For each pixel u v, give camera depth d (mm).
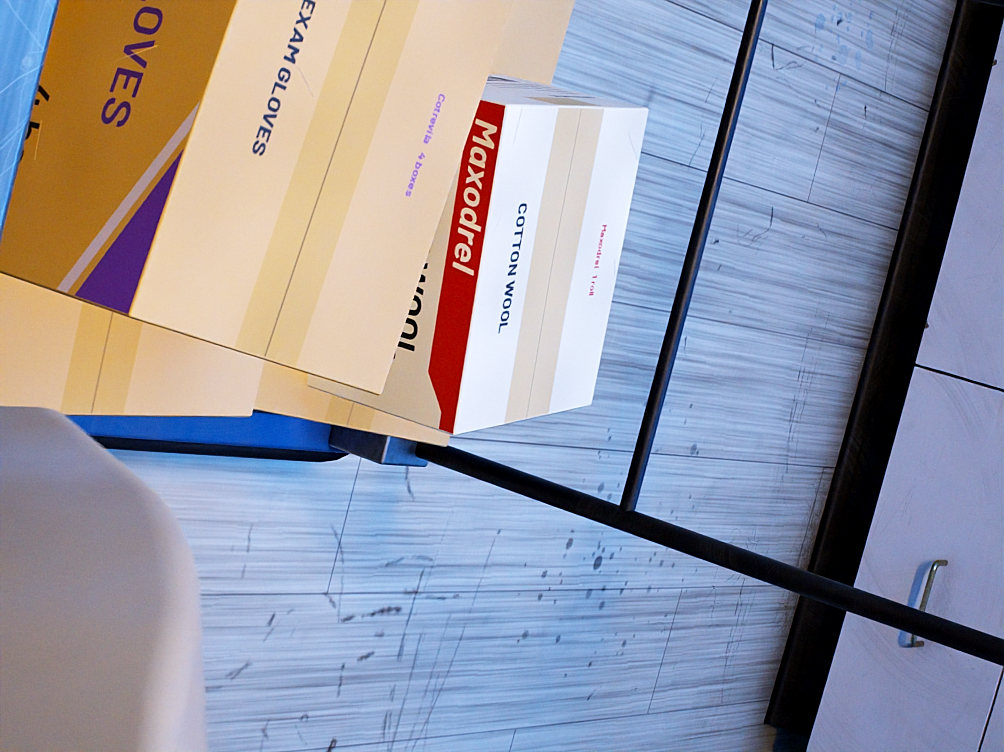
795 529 2726
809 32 2438
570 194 1350
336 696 2061
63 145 1050
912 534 2658
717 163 1566
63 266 1034
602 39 2125
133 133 1026
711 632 2621
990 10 2700
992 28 2697
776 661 2783
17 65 393
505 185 1294
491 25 1160
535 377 1373
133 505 183
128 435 1522
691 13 2237
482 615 2221
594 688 2436
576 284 1383
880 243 2709
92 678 153
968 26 2715
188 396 1248
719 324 2444
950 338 2647
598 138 1357
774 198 2470
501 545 2215
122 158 1026
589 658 2410
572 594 2347
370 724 2116
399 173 1133
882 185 2674
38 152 1058
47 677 153
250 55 1023
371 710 2112
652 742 2578
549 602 2315
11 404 1139
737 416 2531
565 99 1357
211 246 1036
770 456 2622
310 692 2028
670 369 1582
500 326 1327
